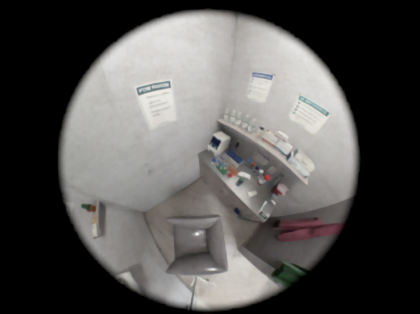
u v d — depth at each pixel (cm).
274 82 31.5
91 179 24.0
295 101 27.9
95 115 14.5
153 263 40.0
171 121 56.2
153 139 55.3
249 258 50.8
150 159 64.0
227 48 28.0
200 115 70.9
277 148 52.9
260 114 57.7
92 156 21.6
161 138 60.1
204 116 74.8
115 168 41.6
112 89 14.4
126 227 52.5
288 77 21.4
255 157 87.4
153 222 105.8
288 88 26.5
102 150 27.3
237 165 91.9
